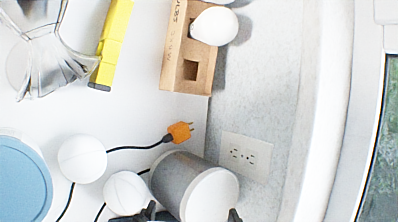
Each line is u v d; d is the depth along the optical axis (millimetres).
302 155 270
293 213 278
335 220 345
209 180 304
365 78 310
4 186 191
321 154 291
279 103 341
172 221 383
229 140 420
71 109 296
